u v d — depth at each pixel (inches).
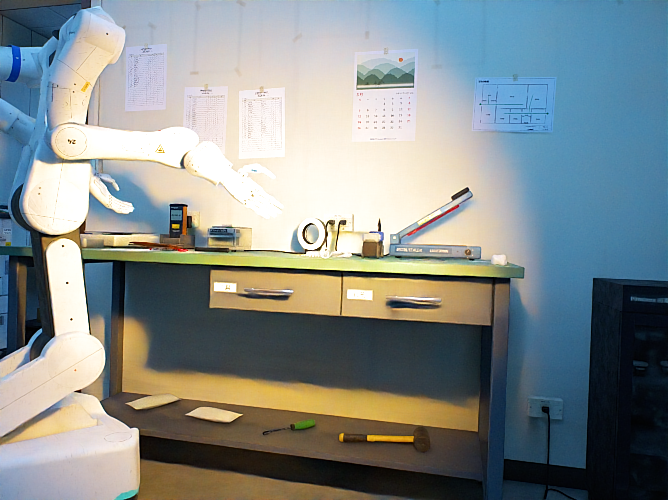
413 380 81.63
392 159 82.20
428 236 80.96
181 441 89.01
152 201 92.24
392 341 82.37
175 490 71.77
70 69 47.45
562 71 76.27
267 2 86.95
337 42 84.18
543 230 77.01
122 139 52.47
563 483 76.35
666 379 63.68
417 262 56.59
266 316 87.33
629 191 74.28
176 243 80.50
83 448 49.36
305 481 75.68
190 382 90.71
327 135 84.66
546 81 76.77
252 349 87.95
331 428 76.93
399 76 81.84
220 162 57.61
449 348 80.31
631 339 59.74
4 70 58.13
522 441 77.88
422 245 71.89
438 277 56.23
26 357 56.63
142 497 69.57
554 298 76.71
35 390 51.50
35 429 58.96
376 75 82.70
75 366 53.94
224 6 88.78
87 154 50.51
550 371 76.90
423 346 81.24
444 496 72.49
